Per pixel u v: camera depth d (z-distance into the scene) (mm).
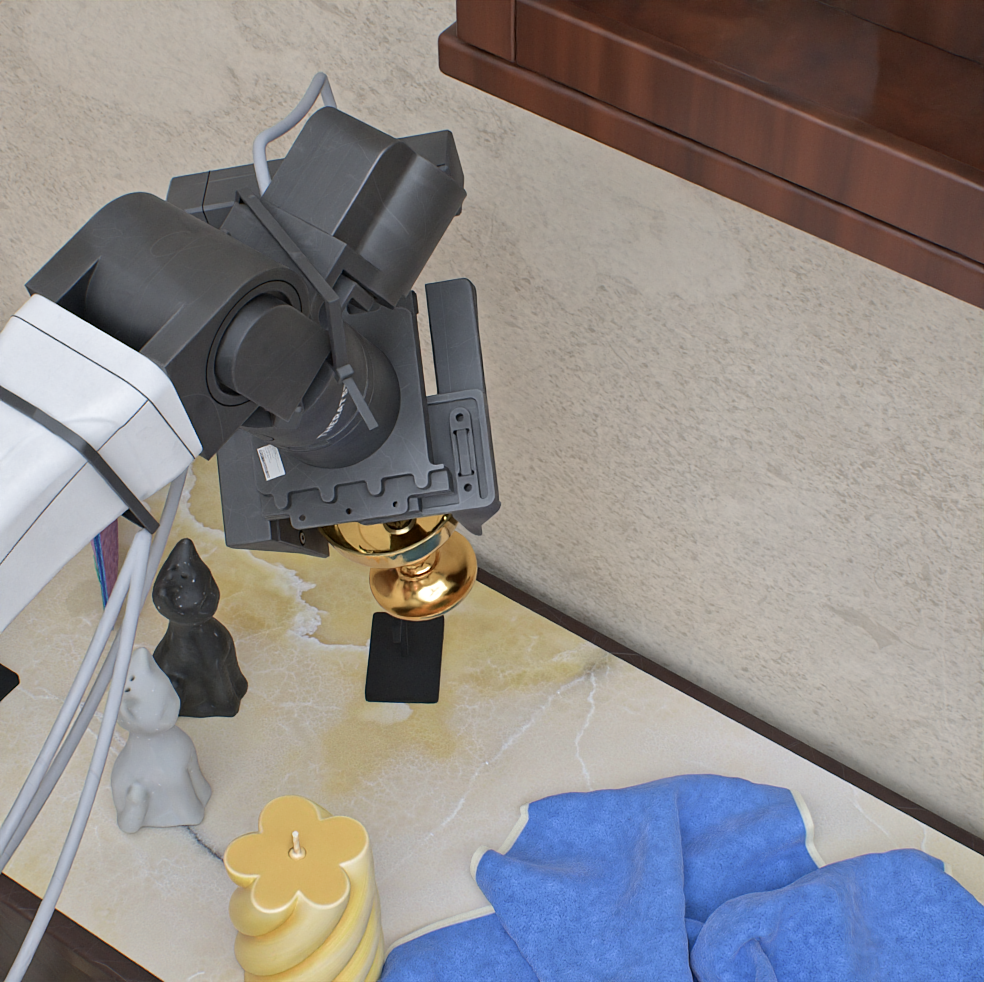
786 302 1023
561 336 1137
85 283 770
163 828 1163
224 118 1193
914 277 804
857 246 811
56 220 1360
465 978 1100
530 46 845
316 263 812
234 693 1207
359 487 934
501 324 1160
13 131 1326
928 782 1185
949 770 1168
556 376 1160
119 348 748
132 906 1132
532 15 835
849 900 1106
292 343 784
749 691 1232
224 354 762
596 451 1179
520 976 1101
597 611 1272
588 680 1228
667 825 1126
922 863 1123
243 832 1162
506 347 1170
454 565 1061
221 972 1106
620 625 1267
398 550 992
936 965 1101
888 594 1109
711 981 1080
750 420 1090
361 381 868
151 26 1181
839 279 994
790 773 1185
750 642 1203
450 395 945
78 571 1282
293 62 1129
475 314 955
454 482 941
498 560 1301
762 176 819
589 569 1251
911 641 1121
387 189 828
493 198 1101
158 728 1099
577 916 1109
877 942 1107
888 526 1077
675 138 834
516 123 1057
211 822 1166
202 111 1201
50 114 1291
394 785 1181
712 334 1067
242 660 1238
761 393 1072
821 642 1165
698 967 1084
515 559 1289
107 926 1124
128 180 1285
